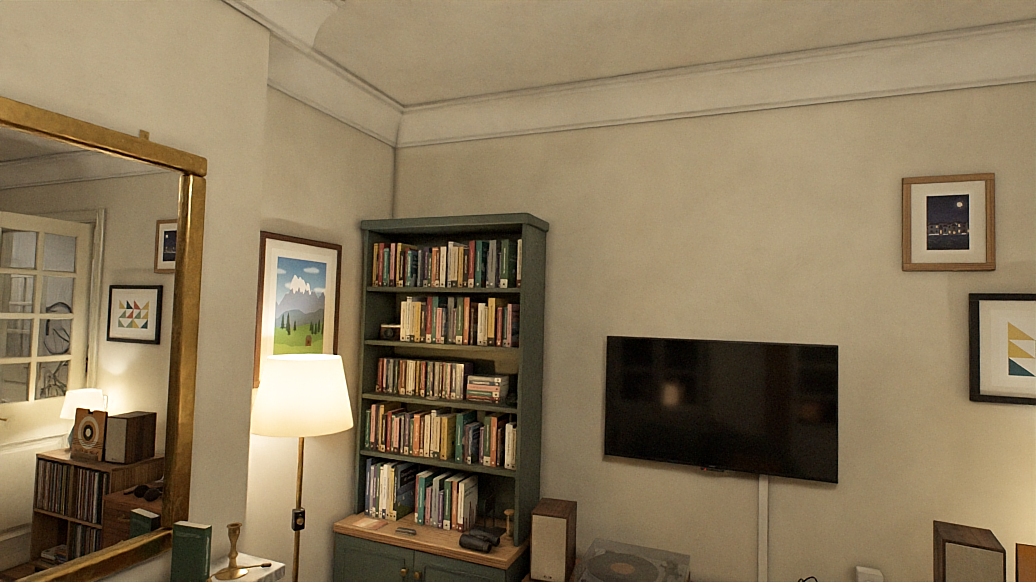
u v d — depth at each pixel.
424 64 2.481
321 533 2.665
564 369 2.750
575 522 2.550
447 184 3.059
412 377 2.840
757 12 1.987
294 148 2.482
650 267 2.616
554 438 2.751
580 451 2.698
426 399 2.718
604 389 2.669
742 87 2.447
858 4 1.920
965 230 2.149
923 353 2.194
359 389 2.848
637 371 2.536
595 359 2.693
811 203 2.371
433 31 2.185
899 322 2.229
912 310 2.215
